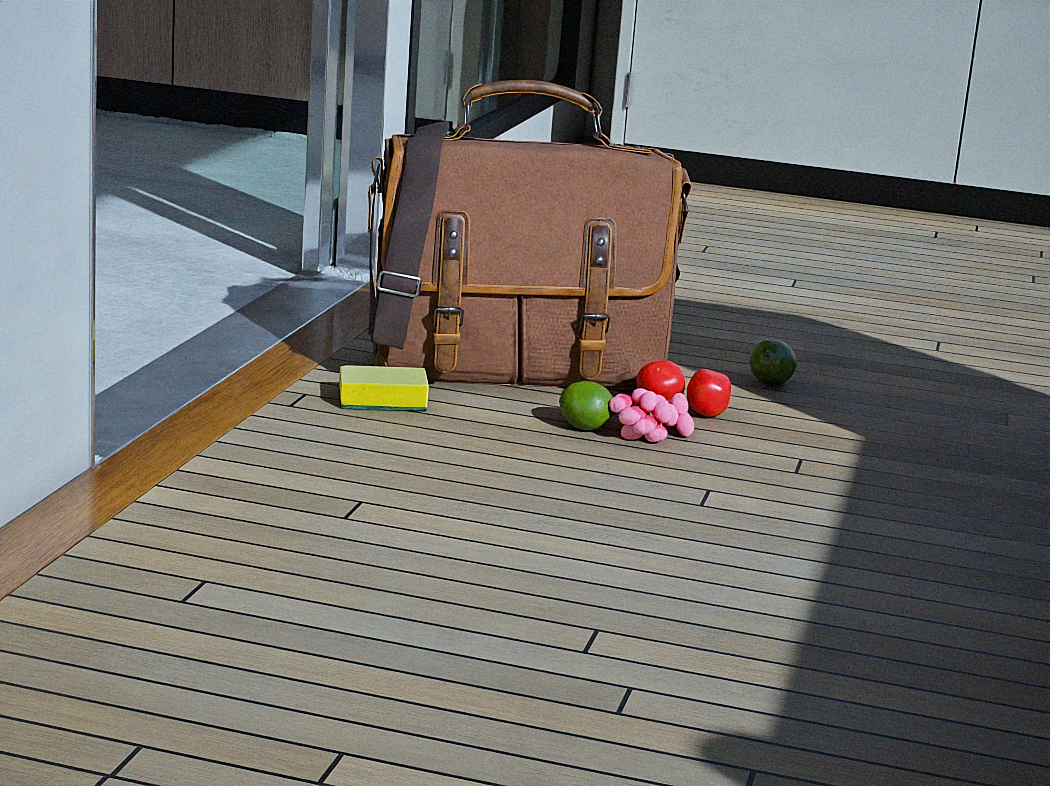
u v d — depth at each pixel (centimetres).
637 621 183.3
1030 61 360.1
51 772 148.3
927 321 298.3
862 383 263.9
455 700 164.9
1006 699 173.0
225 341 259.8
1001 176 367.7
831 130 373.9
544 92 246.6
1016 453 239.9
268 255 307.1
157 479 209.5
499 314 245.1
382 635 176.2
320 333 267.5
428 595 185.5
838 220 365.1
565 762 156.0
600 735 160.8
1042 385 269.4
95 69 197.7
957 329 295.1
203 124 408.7
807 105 373.8
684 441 234.9
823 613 188.3
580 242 243.7
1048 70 359.7
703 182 389.9
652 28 377.6
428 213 239.8
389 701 163.9
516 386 251.0
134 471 211.3
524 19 429.0
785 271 322.7
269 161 378.4
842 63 369.7
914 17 363.6
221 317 271.4
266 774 150.5
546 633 179.2
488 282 243.1
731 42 374.3
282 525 199.6
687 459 228.6
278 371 249.6
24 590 179.7
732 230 349.9
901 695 172.2
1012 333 295.2
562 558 196.8
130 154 375.0
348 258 298.7
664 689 169.9
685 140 382.3
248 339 261.5
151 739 154.5
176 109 410.5
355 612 180.5
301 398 239.7
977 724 167.9
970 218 376.2
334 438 226.5
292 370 250.4
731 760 158.3
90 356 207.1
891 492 222.9
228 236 317.2
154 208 332.6
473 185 241.7
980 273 332.0
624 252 244.6
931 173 371.1
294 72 393.9
